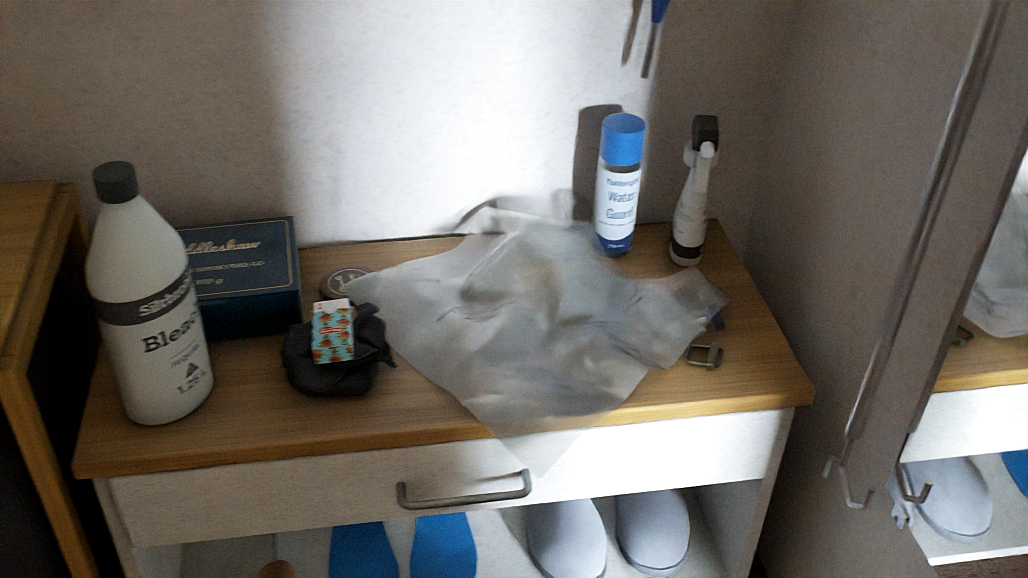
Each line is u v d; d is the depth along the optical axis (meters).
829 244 1.192
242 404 1.091
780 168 1.313
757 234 1.408
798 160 1.258
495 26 1.184
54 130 1.175
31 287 1.034
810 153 1.223
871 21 1.056
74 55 1.124
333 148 1.249
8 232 1.086
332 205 1.300
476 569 1.381
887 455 1.096
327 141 1.241
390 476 1.106
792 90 1.259
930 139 0.965
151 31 1.121
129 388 1.026
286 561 1.366
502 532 1.438
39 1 1.081
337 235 1.329
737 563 1.353
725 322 1.222
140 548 1.165
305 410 1.086
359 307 1.150
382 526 1.434
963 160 0.915
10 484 1.069
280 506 1.107
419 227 1.343
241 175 1.251
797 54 1.237
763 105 1.312
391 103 1.224
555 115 1.271
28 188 1.154
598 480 1.168
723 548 1.405
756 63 1.272
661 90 1.274
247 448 1.044
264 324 1.165
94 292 0.955
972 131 0.899
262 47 1.153
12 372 0.939
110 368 1.129
